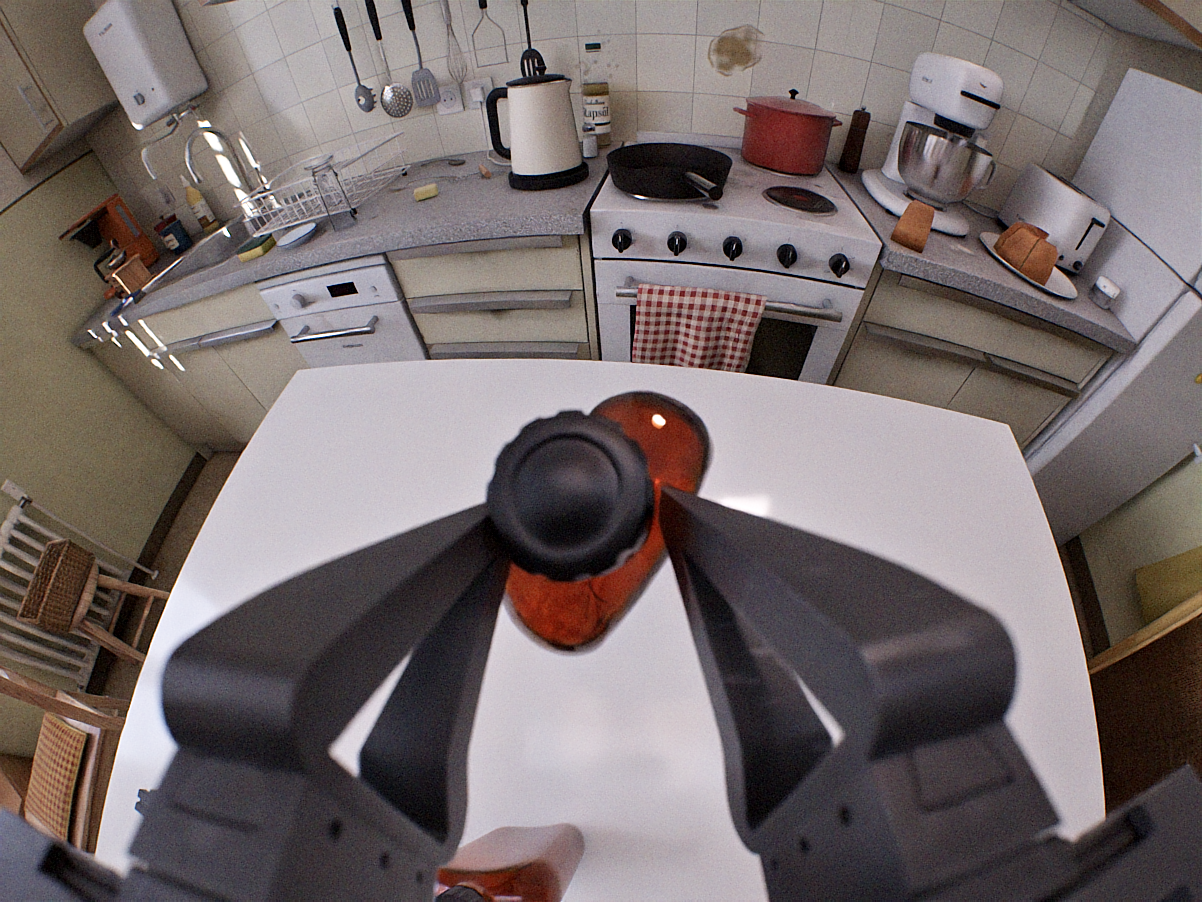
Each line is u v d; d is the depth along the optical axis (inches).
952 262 23.14
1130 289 21.03
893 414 22.80
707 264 28.74
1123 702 21.71
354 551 2.30
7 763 23.34
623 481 2.90
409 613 1.98
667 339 31.74
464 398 24.30
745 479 20.76
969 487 20.21
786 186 27.64
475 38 26.38
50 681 34.16
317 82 28.08
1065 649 15.44
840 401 23.28
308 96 29.31
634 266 28.98
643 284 28.42
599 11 24.16
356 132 34.37
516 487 3.00
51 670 32.74
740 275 28.23
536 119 23.68
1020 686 14.96
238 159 32.63
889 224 25.66
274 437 24.16
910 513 19.54
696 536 3.02
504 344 38.25
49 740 22.38
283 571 19.29
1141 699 19.75
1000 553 18.21
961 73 15.55
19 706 28.33
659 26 25.05
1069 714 13.94
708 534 2.76
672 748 15.21
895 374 34.06
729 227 25.22
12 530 27.59
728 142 33.89
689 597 3.35
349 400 25.13
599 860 13.34
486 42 26.83
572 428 2.95
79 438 38.56
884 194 26.57
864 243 23.82
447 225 26.35
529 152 25.90
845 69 25.14
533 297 32.50
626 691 16.31
